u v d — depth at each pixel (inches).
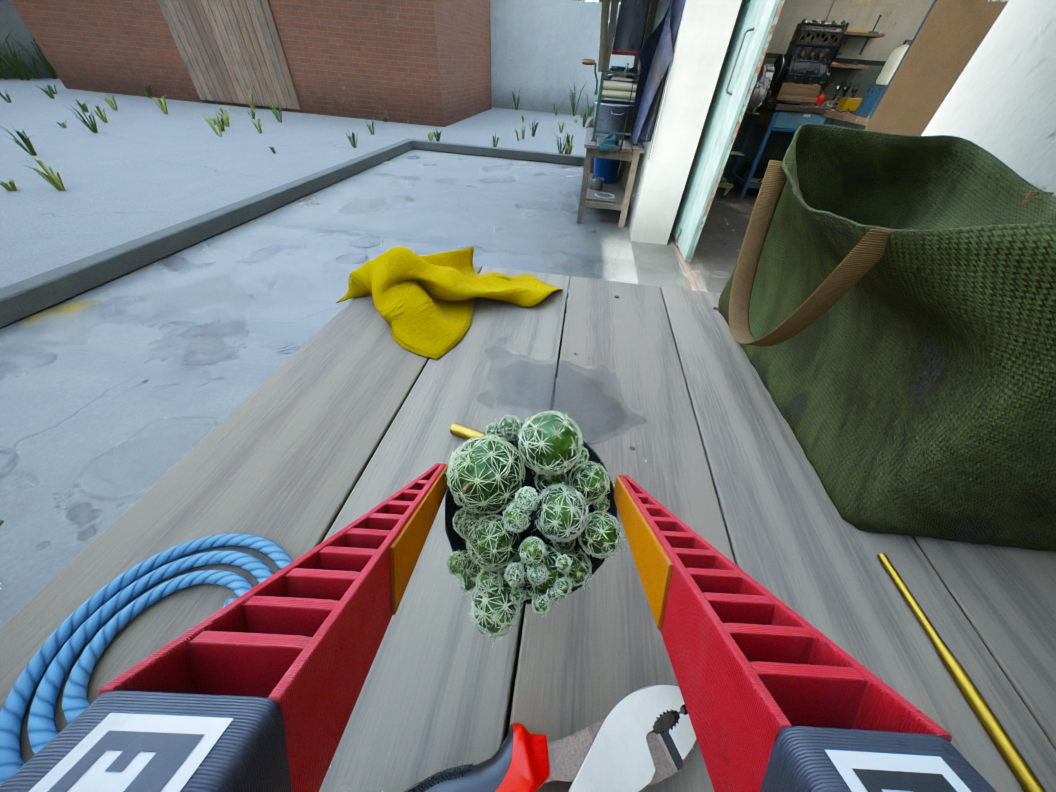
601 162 137.91
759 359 17.09
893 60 95.57
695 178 105.75
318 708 2.47
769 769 2.15
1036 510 9.42
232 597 8.89
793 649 2.83
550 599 4.99
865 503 10.78
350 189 142.18
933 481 9.36
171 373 59.64
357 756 7.03
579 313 20.08
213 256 91.88
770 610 3.16
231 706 2.00
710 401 15.32
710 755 2.78
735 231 133.34
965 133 17.55
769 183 14.11
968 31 86.75
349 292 19.53
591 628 8.86
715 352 18.07
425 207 131.66
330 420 13.24
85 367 59.43
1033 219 13.82
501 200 144.17
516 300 19.77
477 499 5.27
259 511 10.53
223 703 2.01
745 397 15.65
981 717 7.97
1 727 6.84
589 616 9.05
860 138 15.27
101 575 9.07
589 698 7.88
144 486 44.67
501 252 105.50
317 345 16.48
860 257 9.44
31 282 69.36
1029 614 9.78
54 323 67.50
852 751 1.99
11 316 66.15
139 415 52.78
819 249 14.71
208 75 276.50
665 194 109.16
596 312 20.28
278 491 11.04
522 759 6.51
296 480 11.35
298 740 2.26
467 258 22.57
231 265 88.92
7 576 36.67
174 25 259.77
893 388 11.30
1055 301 6.96
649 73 94.15
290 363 15.45
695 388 15.89
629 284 23.19
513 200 145.21
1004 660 8.94
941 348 10.01
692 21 85.13
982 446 8.45
